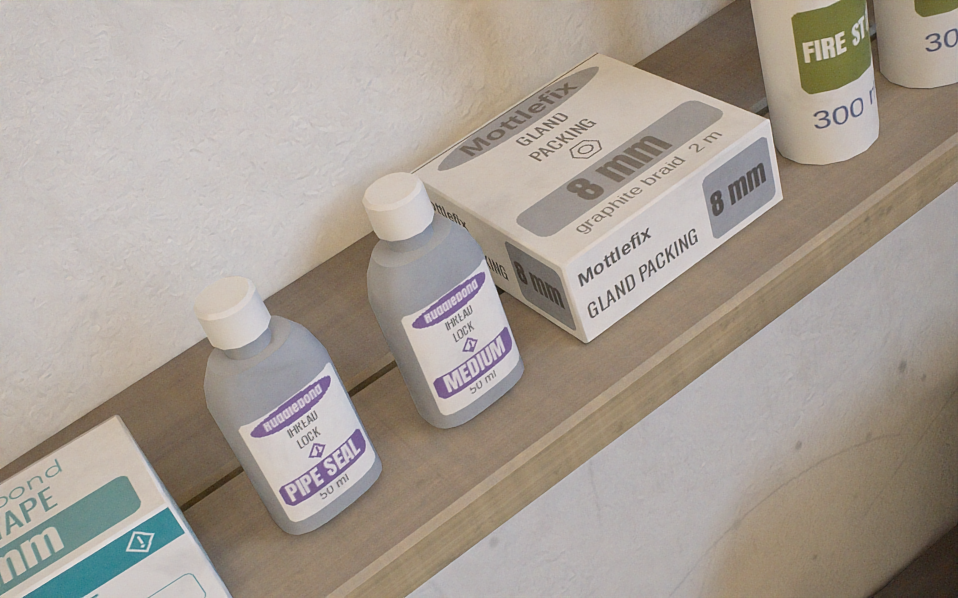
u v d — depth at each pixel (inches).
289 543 20.31
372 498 20.54
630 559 36.11
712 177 21.91
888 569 44.63
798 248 22.19
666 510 36.11
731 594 39.73
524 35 26.68
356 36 24.50
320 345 19.03
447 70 25.97
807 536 40.81
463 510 20.01
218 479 22.05
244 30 23.18
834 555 42.22
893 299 38.08
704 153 21.94
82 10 21.43
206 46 22.91
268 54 23.64
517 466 20.31
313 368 18.80
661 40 28.84
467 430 21.10
